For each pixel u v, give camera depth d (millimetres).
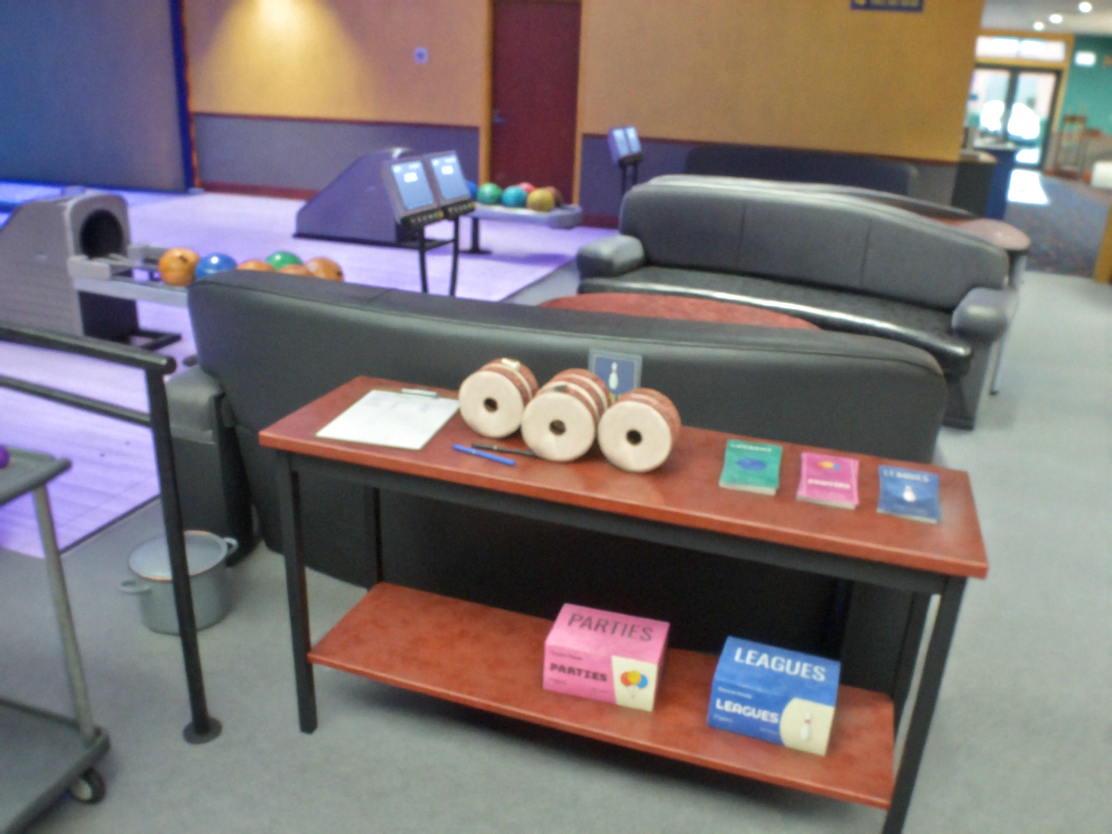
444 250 7615
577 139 8804
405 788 1924
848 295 4665
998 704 2266
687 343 1991
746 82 8145
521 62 8849
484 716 2156
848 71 7842
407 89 9196
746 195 4873
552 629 1918
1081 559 3006
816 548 1487
